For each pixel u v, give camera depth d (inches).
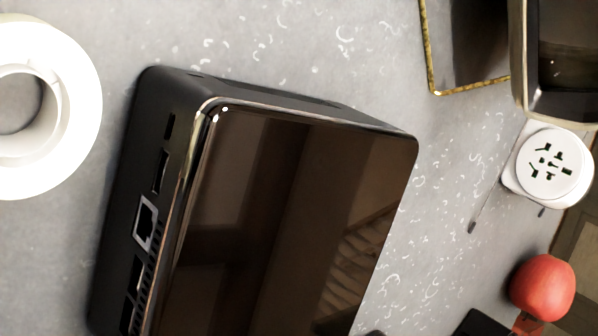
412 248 14.53
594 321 111.11
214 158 6.53
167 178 6.80
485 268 18.52
